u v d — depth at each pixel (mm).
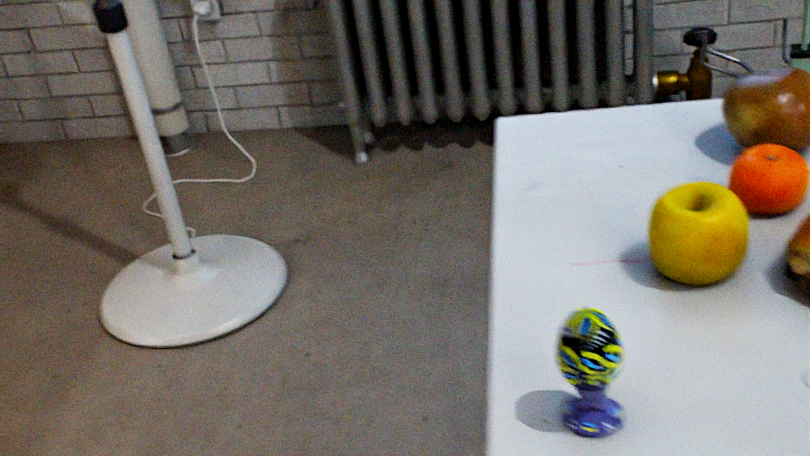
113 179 2764
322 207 2486
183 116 2820
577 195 940
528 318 796
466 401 1831
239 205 2550
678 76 2460
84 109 2952
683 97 2674
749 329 751
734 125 929
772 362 718
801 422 668
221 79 2836
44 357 2121
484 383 1865
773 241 838
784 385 698
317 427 1827
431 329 2021
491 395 728
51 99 2950
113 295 2228
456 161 2589
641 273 826
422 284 2155
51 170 2860
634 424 685
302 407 1878
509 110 2498
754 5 2522
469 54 2442
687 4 2542
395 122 2826
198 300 2147
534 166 996
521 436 689
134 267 2312
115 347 2116
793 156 859
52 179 2812
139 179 2744
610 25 2353
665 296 796
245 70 2810
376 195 2499
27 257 2475
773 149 868
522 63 2685
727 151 969
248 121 2896
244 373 1985
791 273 776
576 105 2728
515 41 2655
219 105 2882
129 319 2141
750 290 789
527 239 890
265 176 2662
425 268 2204
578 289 819
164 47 2717
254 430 1844
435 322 2038
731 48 2587
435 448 1743
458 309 2064
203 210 2554
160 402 1947
